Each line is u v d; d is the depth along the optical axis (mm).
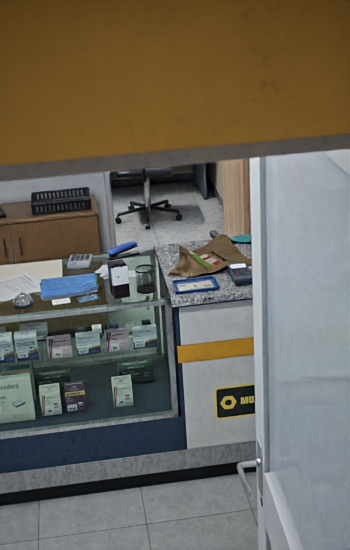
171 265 3600
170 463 3598
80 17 625
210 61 652
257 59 656
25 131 653
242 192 5355
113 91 650
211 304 3329
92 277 3511
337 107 681
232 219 5898
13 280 3545
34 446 3472
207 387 3478
